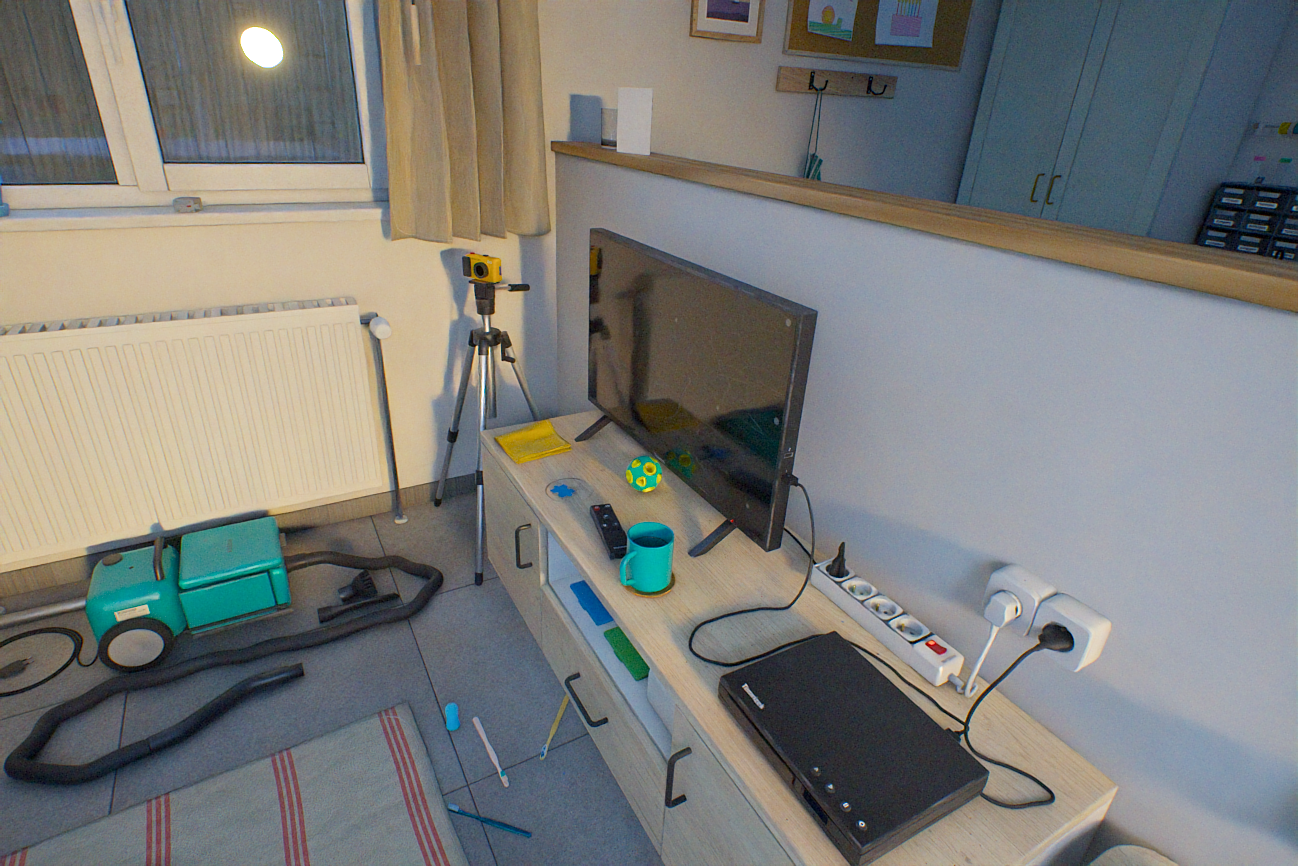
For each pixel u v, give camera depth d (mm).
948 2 2536
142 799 1304
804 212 1185
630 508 1388
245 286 1783
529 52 1747
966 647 1048
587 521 1338
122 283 1652
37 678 1551
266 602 1692
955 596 1049
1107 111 2367
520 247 2107
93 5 1506
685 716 958
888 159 2708
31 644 1641
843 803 767
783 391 1067
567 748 1451
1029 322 872
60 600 1782
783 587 1183
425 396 2146
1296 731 704
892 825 750
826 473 1254
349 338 1844
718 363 1208
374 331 1812
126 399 1644
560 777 1388
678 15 2064
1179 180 2291
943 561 1057
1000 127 2702
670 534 1156
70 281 1602
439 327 2081
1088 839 895
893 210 1005
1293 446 665
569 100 2004
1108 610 849
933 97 2696
